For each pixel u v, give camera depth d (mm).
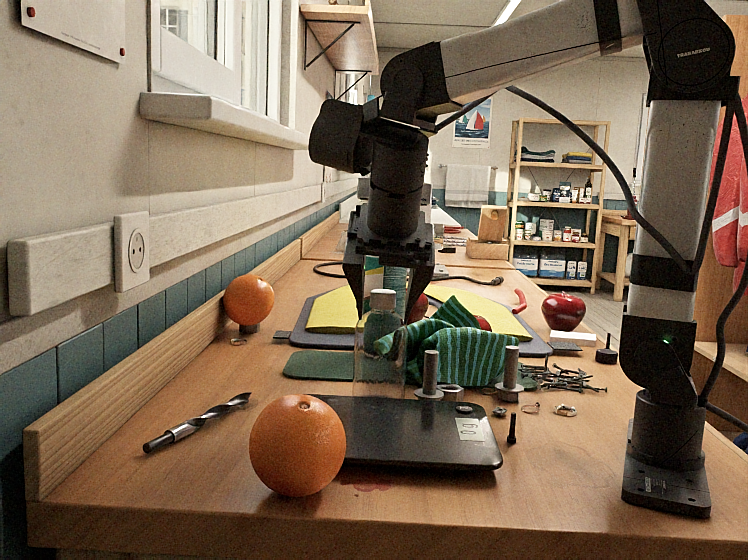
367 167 740
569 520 551
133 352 815
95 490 565
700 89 570
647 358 618
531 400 842
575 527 540
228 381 863
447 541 537
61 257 584
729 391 2999
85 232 628
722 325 600
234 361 952
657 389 617
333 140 707
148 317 859
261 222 1470
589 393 880
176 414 743
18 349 557
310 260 2015
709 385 625
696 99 578
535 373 921
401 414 722
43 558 619
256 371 910
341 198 3970
